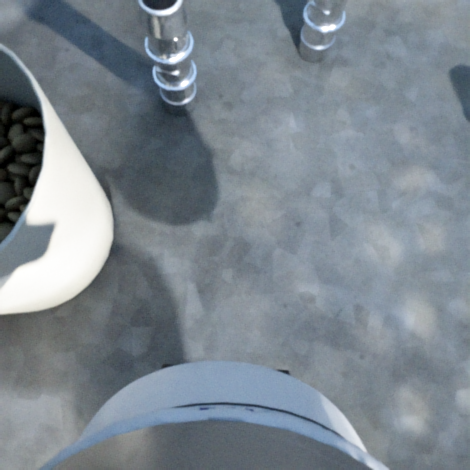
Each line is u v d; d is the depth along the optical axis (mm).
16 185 194
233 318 261
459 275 270
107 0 328
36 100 193
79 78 308
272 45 319
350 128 299
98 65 311
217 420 52
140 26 322
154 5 223
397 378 252
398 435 243
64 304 262
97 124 297
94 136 295
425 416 246
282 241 275
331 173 289
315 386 250
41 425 242
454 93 309
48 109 158
